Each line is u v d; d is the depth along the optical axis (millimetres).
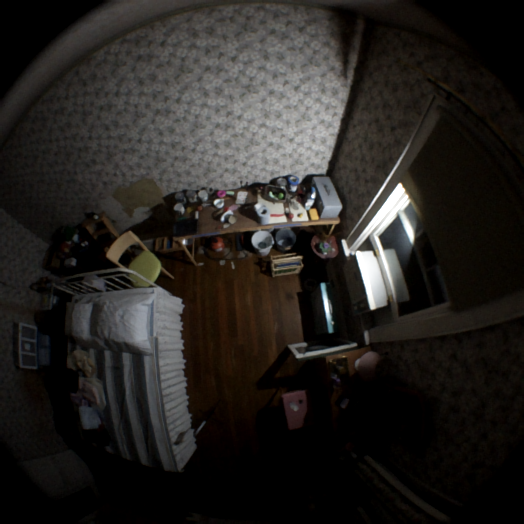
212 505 1300
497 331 350
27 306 1450
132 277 2055
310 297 2405
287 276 2529
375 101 853
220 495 1405
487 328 414
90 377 1420
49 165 928
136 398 1406
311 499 1169
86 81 460
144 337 1600
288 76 919
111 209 1926
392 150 917
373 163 1171
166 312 1949
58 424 1235
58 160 956
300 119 1311
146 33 345
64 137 790
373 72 692
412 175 790
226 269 2575
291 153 1682
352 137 1331
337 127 1374
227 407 1956
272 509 1291
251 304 2407
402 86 551
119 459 1472
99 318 1516
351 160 1471
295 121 1331
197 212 1913
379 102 821
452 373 592
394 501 372
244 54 723
